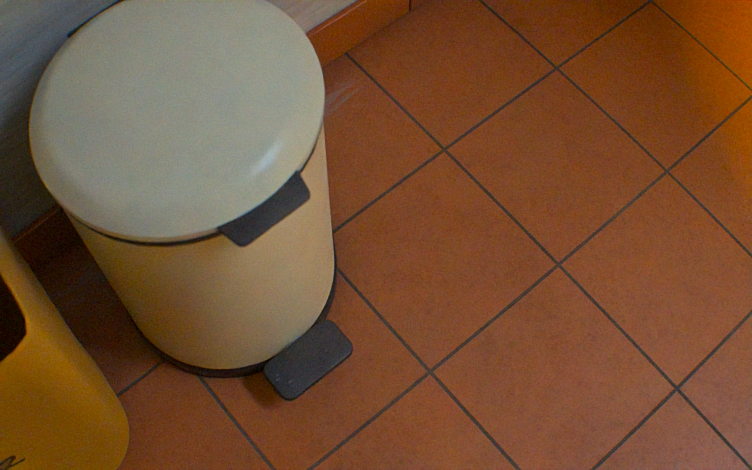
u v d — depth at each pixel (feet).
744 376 3.352
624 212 3.619
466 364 3.351
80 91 2.306
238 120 2.276
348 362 3.343
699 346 3.398
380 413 3.270
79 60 2.360
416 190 3.632
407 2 3.909
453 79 3.851
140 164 2.224
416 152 3.702
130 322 3.380
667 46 3.969
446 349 3.372
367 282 3.470
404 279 3.479
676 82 3.889
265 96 2.316
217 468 3.171
